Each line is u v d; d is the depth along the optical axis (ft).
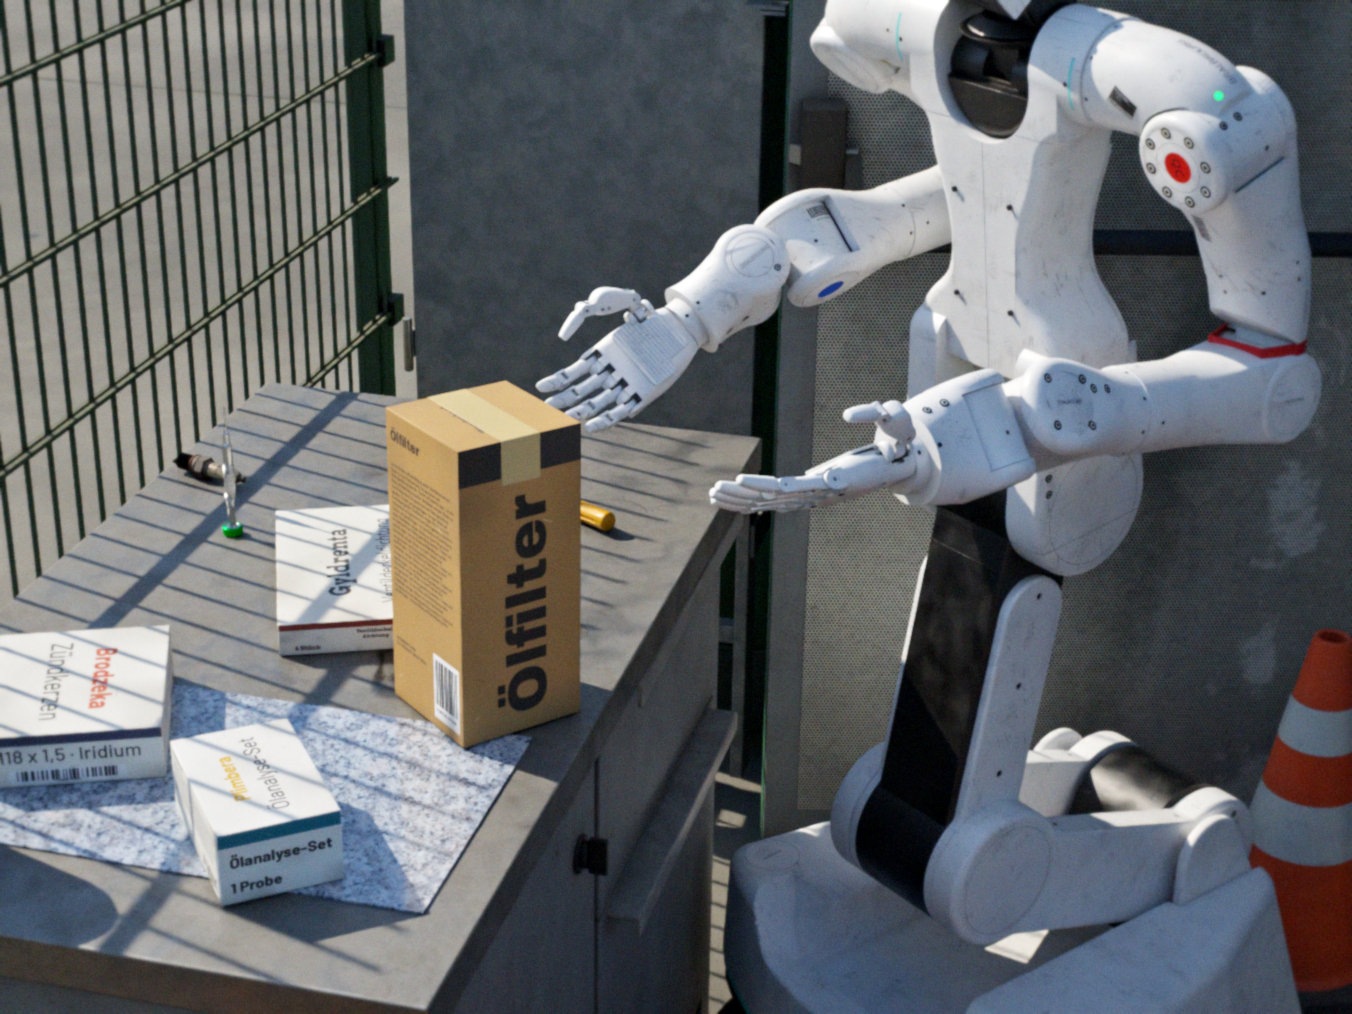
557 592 6.238
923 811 7.813
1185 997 7.915
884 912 8.568
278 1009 5.309
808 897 8.450
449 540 6.024
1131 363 7.242
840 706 10.596
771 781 10.769
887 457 5.826
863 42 7.258
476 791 6.041
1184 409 6.513
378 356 11.401
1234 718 10.634
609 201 10.108
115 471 14.931
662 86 9.830
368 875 5.672
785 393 9.944
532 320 10.441
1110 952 8.099
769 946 8.362
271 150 22.036
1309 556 10.284
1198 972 8.009
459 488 5.920
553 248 10.269
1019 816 7.717
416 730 6.329
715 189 9.958
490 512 6.007
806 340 9.841
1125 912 8.321
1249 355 6.724
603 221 10.154
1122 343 7.179
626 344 7.329
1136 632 10.442
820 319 9.796
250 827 5.491
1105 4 9.237
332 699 6.497
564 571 6.227
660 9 9.694
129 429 15.588
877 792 7.968
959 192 7.110
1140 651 10.483
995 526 7.424
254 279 9.724
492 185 10.221
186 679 6.592
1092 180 6.984
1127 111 6.427
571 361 10.474
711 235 10.049
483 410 6.149
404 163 21.686
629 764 7.364
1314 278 9.731
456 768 6.147
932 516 10.190
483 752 6.225
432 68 10.069
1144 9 9.246
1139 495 7.508
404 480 6.165
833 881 8.484
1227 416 6.635
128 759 6.042
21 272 7.774
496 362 10.576
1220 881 8.489
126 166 21.462
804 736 10.662
